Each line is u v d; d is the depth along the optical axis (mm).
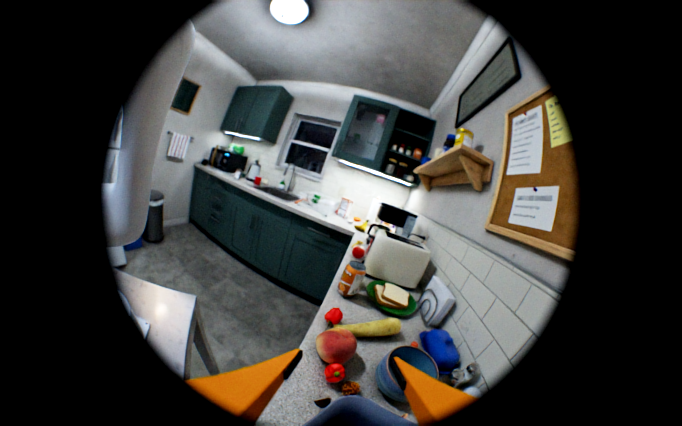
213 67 1197
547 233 153
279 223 1427
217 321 791
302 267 1423
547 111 147
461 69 754
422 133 1649
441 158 628
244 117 1727
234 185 1463
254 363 625
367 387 177
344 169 1859
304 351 238
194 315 220
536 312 110
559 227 123
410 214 966
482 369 142
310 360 220
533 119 206
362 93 1749
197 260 1256
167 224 1374
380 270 619
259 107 1685
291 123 1978
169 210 1387
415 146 1678
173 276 879
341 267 659
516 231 252
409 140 1589
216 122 1709
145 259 768
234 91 1728
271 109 1646
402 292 527
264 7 575
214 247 1616
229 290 1153
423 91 1303
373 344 299
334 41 983
